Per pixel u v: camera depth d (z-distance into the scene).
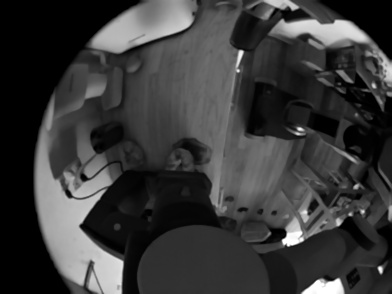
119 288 0.223
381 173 0.138
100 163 0.283
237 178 1.474
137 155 0.278
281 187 1.616
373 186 1.391
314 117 0.437
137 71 0.161
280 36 0.501
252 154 1.302
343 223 0.126
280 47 0.614
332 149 1.296
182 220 0.090
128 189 0.248
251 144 1.234
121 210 0.212
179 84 0.212
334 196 0.771
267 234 1.973
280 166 1.414
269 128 0.979
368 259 0.083
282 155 1.328
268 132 1.000
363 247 0.076
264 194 1.666
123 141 0.269
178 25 0.085
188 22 0.088
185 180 0.190
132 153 0.271
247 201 1.721
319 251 0.091
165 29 0.083
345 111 0.953
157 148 0.300
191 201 0.115
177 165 0.314
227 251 0.055
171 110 0.247
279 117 0.920
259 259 0.053
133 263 0.055
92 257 0.158
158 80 0.194
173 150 0.310
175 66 0.181
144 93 0.206
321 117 0.407
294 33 0.386
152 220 0.097
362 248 0.077
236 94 0.322
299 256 0.086
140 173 0.315
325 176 1.574
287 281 0.073
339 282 1.003
